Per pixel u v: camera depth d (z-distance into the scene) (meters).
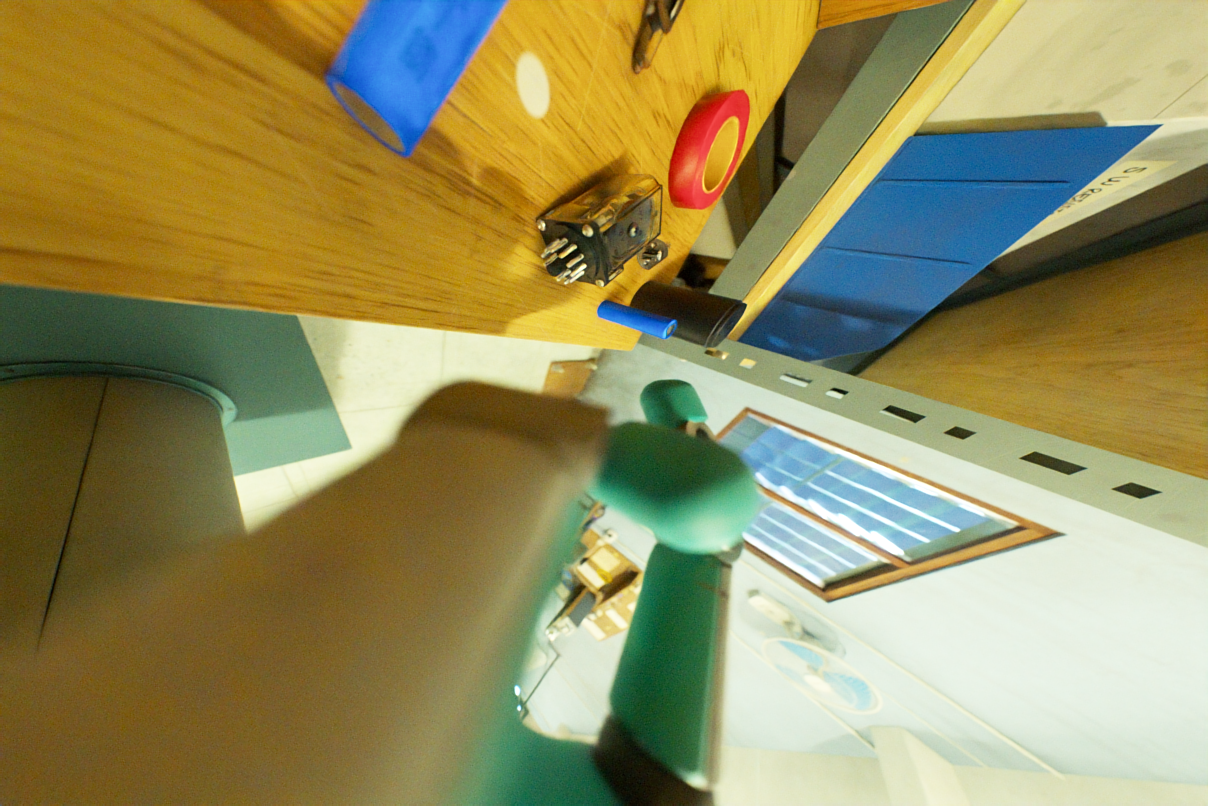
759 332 0.296
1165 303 0.302
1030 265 0.553
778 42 0.145
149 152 0.054
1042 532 0.897
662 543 0.080
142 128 0.052
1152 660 0.825
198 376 0.394
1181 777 0.853
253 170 0.063
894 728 1.318
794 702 1.631
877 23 0.270
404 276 0.099
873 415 0.204
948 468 0.971
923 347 0.738
